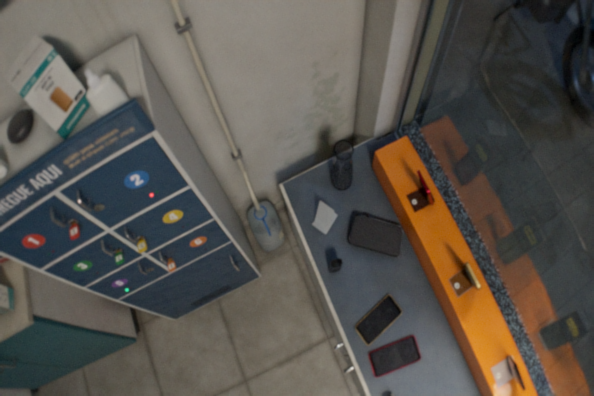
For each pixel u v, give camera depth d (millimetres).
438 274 1078
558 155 1897
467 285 1057
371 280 1197
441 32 1018
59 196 636
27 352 1124
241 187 1556
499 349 981
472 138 1973
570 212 1773
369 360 1109
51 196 625
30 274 1013
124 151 640
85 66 719
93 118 662
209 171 1241
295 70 1116
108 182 683
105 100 593
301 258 1813
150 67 789
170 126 798
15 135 637
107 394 1628
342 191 1313
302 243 1365
